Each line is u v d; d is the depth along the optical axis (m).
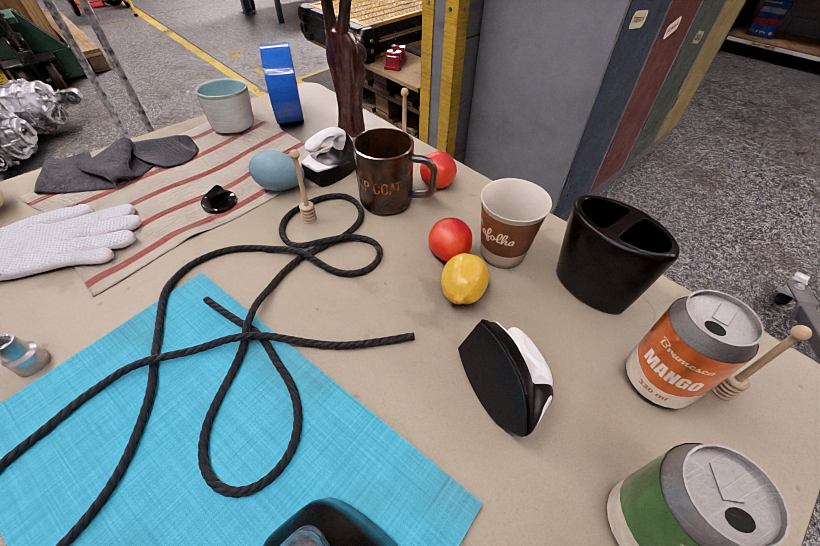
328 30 0.601
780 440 0.357
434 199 0.592
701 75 1.843
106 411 0.369
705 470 0.238
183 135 0.685
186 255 0.511
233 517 0.312
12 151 1.842
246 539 0.302
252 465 0.338
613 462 0.344
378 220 0.559
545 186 1.426
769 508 0.225
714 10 1.447
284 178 0.568
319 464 0.338
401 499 0.321
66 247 0.498
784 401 0.382
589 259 0.413
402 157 0.500
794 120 2.292
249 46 3.056
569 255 0.443
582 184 1.515
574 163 1.333
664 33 1.237
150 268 0.496
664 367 0.338
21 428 0.358
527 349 0.392
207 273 0.490
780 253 1.558
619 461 0.345
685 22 1.310
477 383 0.379
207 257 0.501
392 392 0.387
